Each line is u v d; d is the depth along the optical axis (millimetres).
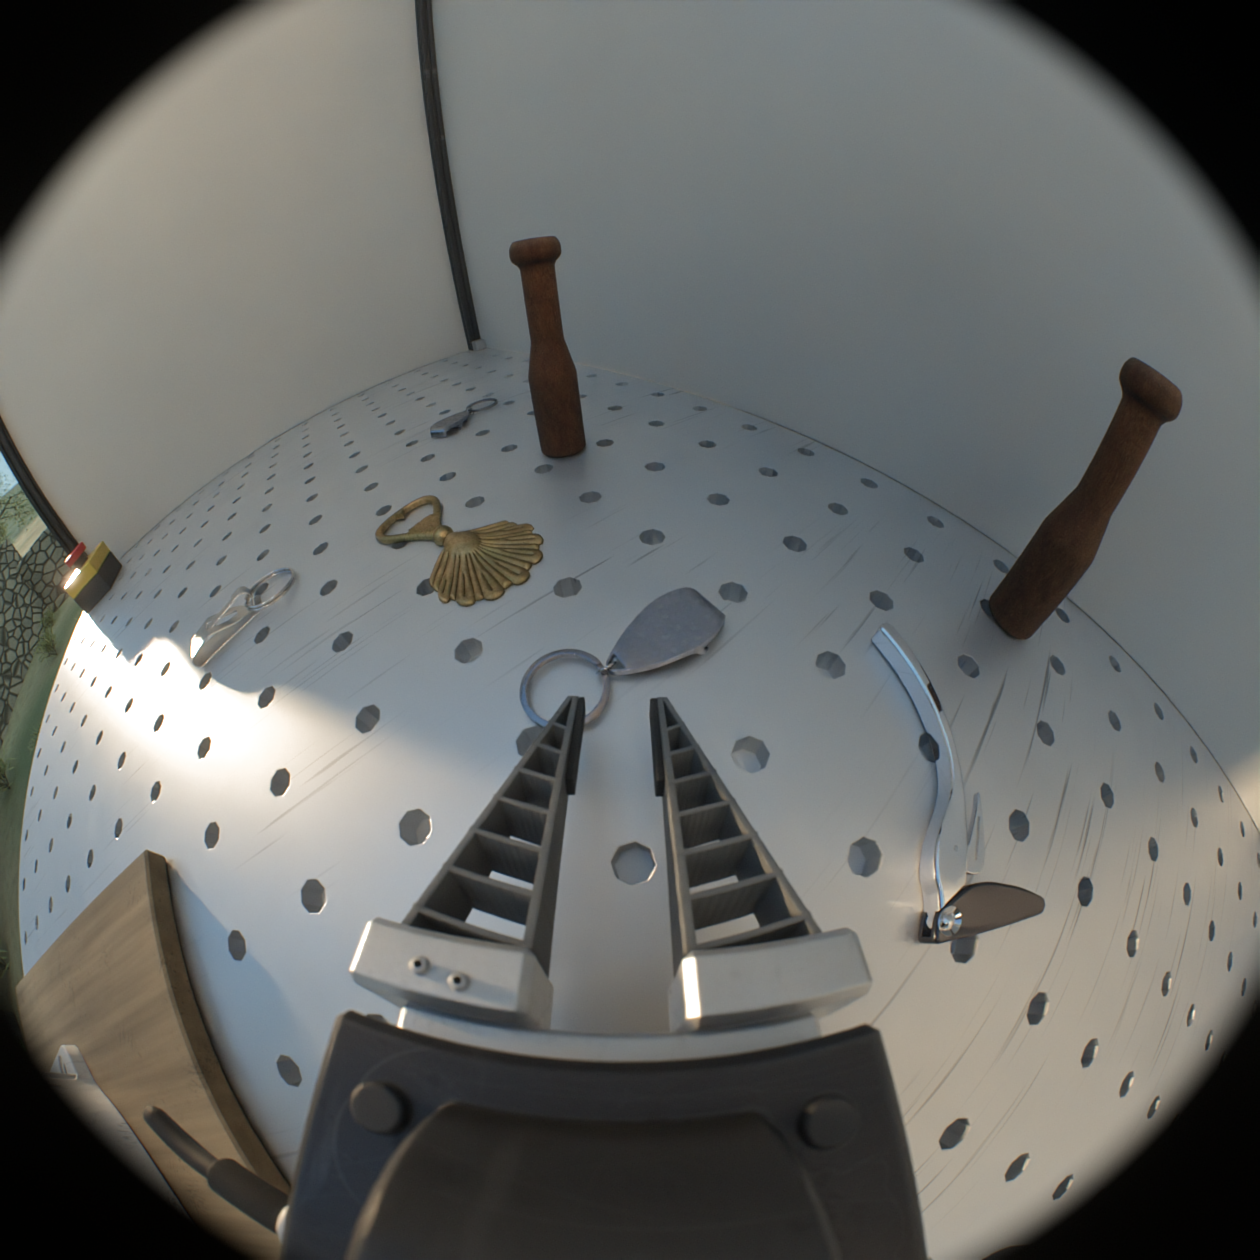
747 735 124
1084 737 101
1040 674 124
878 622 150
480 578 173
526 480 231
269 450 390
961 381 150
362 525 219
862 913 84
